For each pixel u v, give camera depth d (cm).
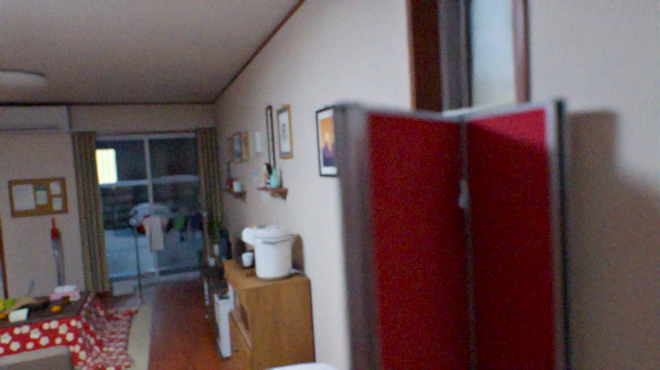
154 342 408.0
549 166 88.6
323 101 227.9
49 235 564.9
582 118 91.5
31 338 363.4
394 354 83.4
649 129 79.3
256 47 344.2
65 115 546.9
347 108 71.8
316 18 228.4
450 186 112.4
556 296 89.2
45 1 228.0
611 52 84.7
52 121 542.4
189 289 576.5
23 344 360.3
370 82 177.9
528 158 94.6
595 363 92.9
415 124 94.1
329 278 239.3
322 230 243.9
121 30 282.7
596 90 88.1
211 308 412.7
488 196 109.2
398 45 156.1
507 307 105.1
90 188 576.1
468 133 115.7
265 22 283.7
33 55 329.4
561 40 94.7
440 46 148.9
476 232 115.4
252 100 386.8
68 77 412.2
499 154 103.9
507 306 105.1
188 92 535.7
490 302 111.6
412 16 145.2
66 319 374.0
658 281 79.8
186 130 616.6
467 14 146.2
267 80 332.5
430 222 100.3
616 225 86.4
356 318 74.7
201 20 272.4
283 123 297.9
